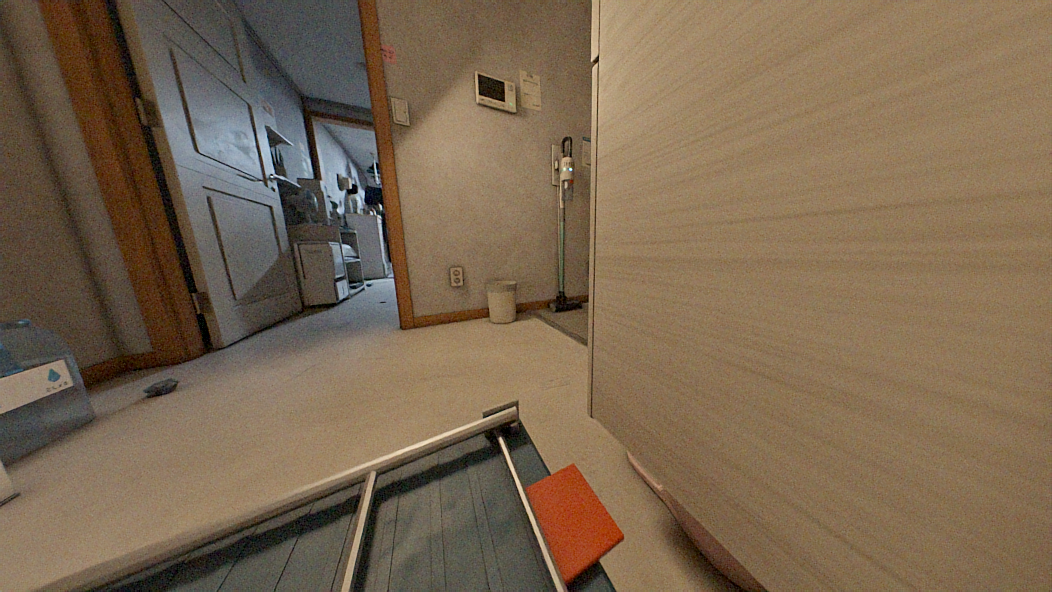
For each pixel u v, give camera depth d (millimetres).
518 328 1343
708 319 218
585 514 272
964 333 113
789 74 157
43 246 758
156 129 954
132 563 224
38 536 380
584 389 749
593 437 558
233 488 452
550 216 1699
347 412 662
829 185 146
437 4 1216
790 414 172
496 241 1541
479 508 288
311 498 280
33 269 734
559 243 1753
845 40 136
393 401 707
